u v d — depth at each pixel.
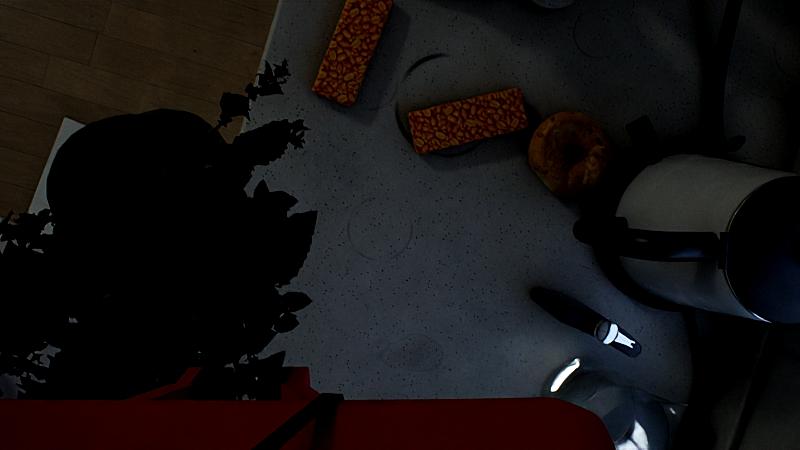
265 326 0.168
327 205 0.715
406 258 0.725
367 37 0.691
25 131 1.502
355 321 0.726
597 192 0.735
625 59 0.727
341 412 0.170
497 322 0.738
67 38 1.494
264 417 0.168
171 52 1.513
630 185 0.698
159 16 1.505
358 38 0.690
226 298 0.215
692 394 0.758
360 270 0.723
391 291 0.727
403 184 0.719
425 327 0.732
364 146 0.713
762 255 0.520
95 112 1.510
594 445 0.151
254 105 0.702
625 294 0.742
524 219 0.731
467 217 0.727
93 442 0.155
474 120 0.704
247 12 1.518
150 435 0.159
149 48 1.508
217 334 0.210
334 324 0.725
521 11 0.715
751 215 0.520
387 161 0.716
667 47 0.729
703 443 0.758
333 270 0.721
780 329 0.706
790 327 0.692
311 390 0.205
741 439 0.714
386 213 0.720
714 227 0.545
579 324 0.646
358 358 0.730
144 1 1.500
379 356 0.731
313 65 0.703
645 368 0.754
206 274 0.260
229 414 0.169
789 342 0.687
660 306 0.727
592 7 0.720
